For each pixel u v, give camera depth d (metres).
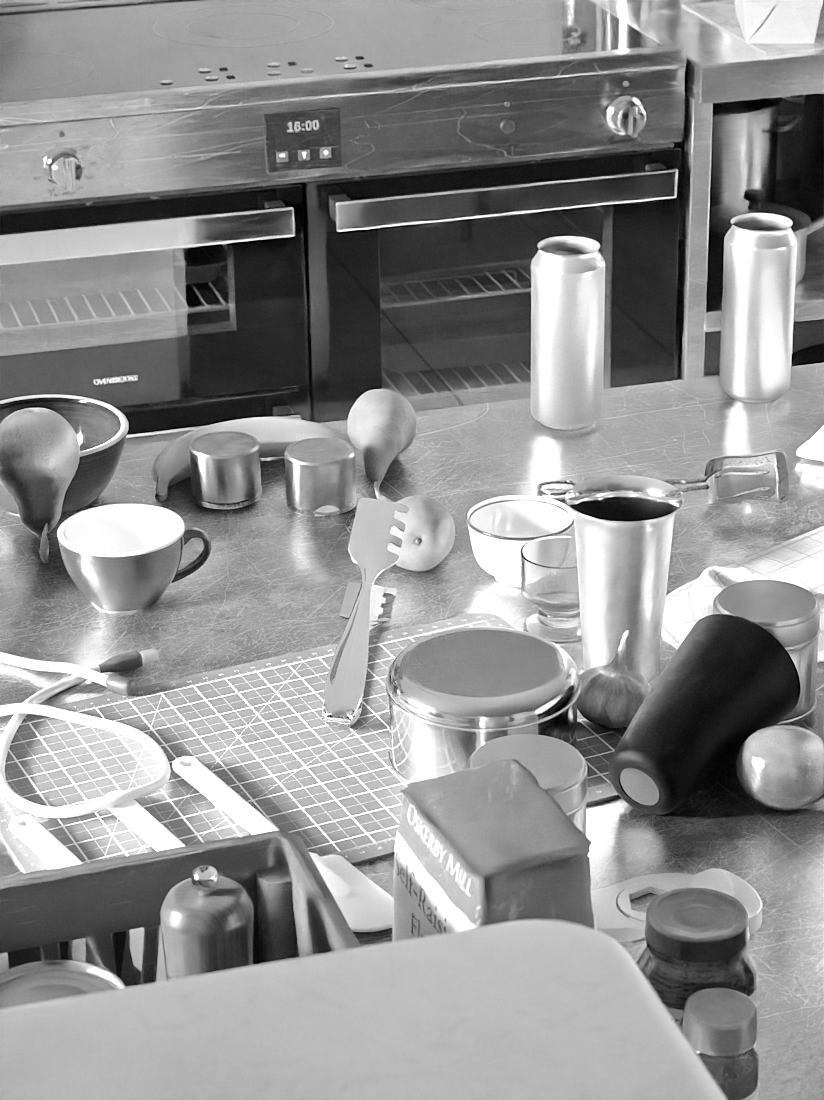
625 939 1.648
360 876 1.706
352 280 3.675
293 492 2.256
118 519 2.133
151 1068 0.939
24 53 3.705
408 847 1.436
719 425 2.432
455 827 1.396
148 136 3.514
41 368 3.598
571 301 2.367
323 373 3.718
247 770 1.847
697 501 2.273
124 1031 0.960
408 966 0.995
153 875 1.420
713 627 1.833
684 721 1.774
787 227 2.451
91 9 3.948
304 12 3.911
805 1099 1.497
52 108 3.459
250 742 1.884
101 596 2.072
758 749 1.771
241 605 2.097
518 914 1.368
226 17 3.889
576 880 1.376
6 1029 0.962
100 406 2.318
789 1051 1.539
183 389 3.668
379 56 3.662
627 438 2.407
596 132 3.692
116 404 3.649
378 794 1.813
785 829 1.769
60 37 3.789
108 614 2.086
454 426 2.439
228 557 2.181
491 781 1.435
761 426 2.429
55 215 3.519
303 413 3.734
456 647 1.854
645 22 3.885
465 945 1.008
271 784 1.828
